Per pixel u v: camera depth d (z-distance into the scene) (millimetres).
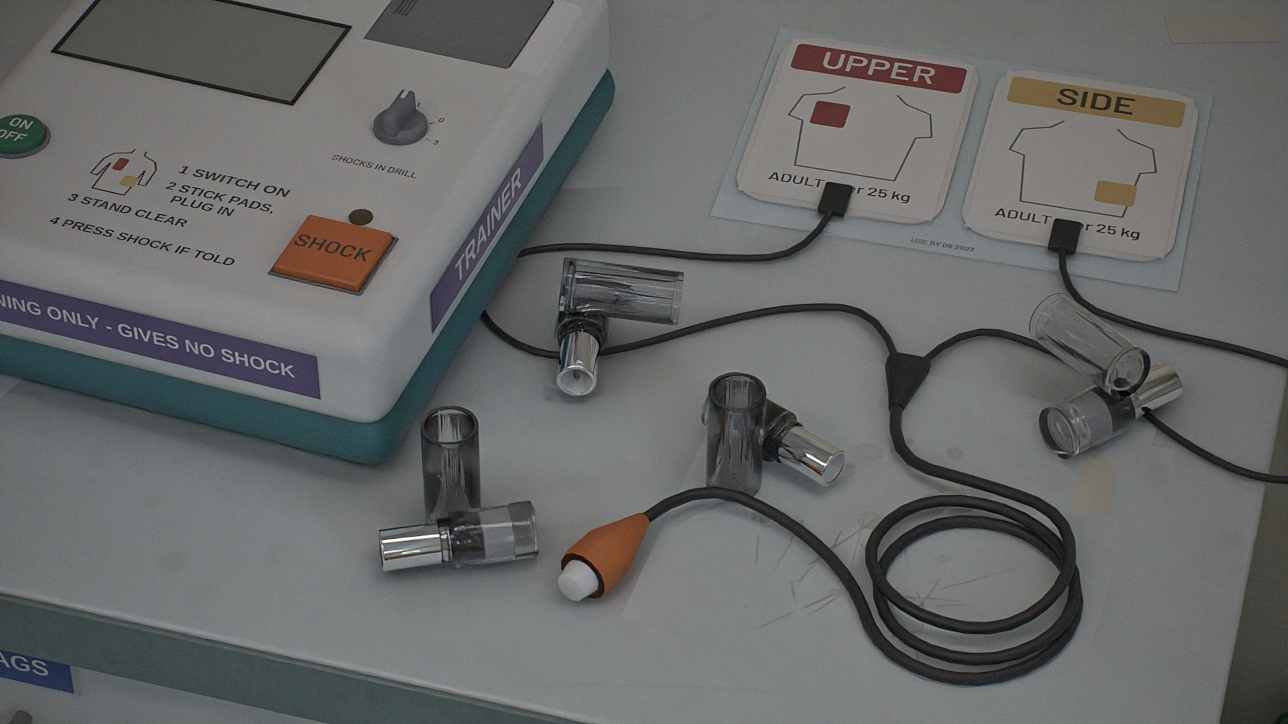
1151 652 1154
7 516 1202
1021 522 1195
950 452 1235
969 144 1385
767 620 1164
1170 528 1204
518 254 1303
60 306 1213
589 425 1245
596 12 1341
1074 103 1405
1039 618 1167
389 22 1325
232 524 1200
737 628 1161
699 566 1185
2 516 1202
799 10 1463
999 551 1193
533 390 1260
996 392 1262
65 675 1234
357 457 1207
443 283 1223
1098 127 1392
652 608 1168
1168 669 1148
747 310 1299
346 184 1240
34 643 1182
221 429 1240
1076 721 1128
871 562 1175
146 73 1296
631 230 1338
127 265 1202
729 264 1322
